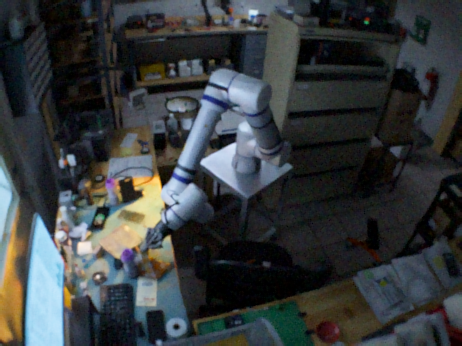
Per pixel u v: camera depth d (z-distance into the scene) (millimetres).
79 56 2341
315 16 1937
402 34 3905
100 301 1270
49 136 2130
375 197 3100
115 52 3377
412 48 3861
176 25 4110
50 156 2154
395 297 1370
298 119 2303
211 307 2053
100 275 1386
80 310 1094
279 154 1843
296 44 1896
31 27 1418
